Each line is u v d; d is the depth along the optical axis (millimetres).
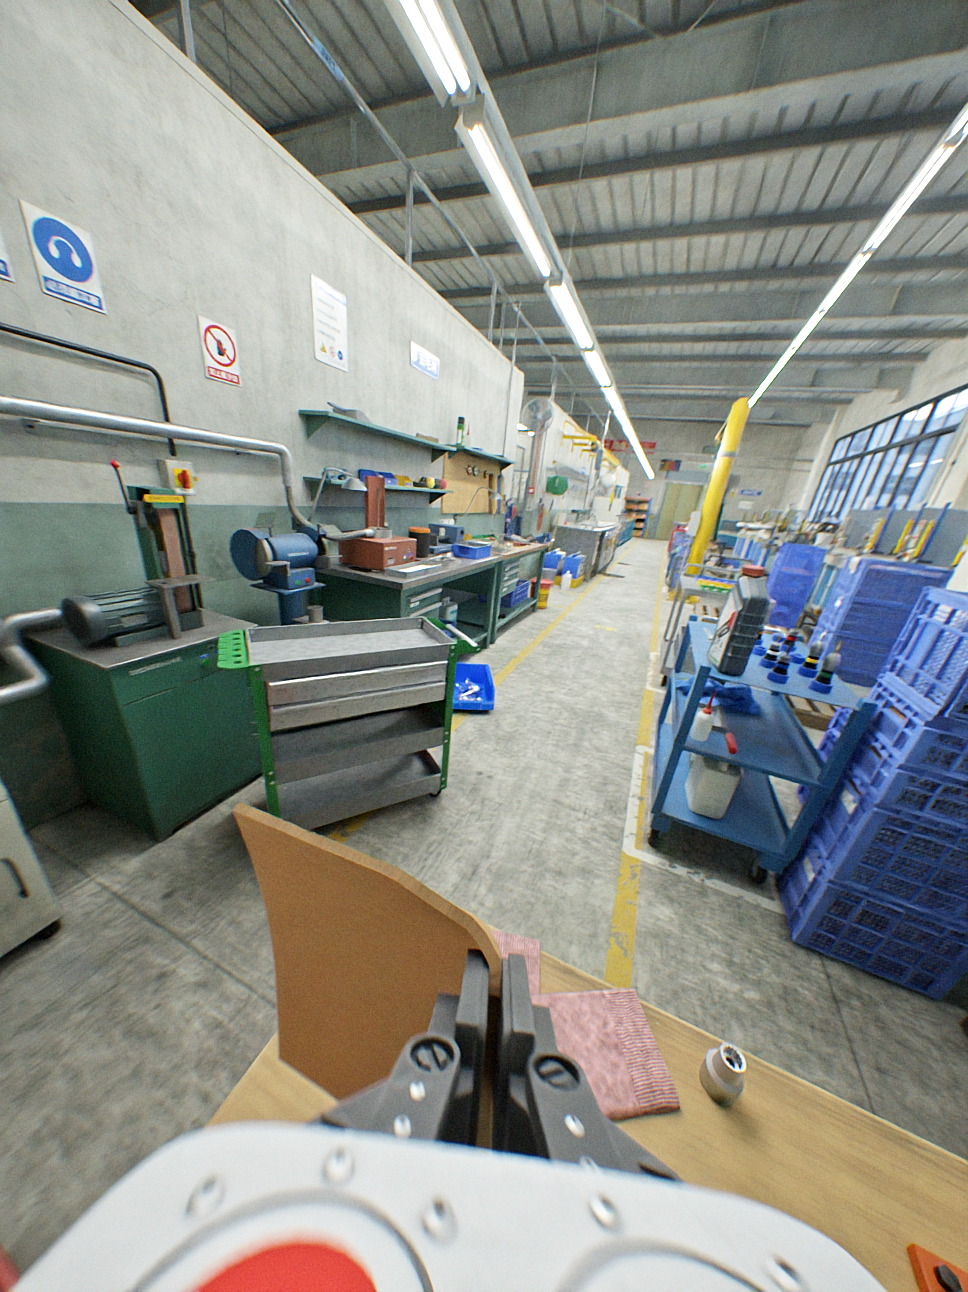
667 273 6767
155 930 1222
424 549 2864
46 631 1382
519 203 1917
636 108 3493
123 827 1544
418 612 2372
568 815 1846
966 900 1141
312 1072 283
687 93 3351
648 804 1970
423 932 154
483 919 1358
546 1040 99
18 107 1100
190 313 1569
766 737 1607
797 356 9394
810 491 13399
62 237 1223
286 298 1899
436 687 1554
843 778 1351
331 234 2031
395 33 3591
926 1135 978
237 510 1927
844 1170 323
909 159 4244
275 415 1988
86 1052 961
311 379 2123
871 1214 304
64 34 1141
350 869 140
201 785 1587
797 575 4866
